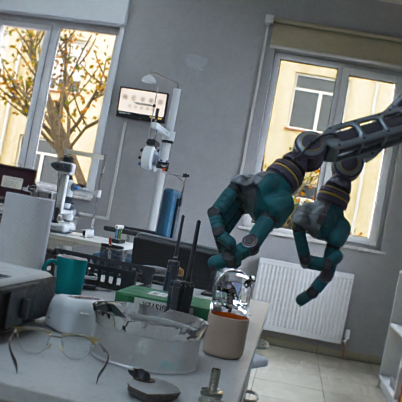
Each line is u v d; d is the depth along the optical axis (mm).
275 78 6237
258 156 6232
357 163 1785
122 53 6313
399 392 4203
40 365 1029
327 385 4762
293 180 1594
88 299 1328
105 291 1977
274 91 6235
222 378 1169
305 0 6122
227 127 6170
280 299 5964
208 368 1228
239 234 6124
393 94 6115
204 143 6190
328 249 1778
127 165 6270
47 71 6504
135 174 6258
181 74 6238
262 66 6150
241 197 1596
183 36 6248
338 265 6008
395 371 4977
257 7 6174
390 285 5946
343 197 1783
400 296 4993
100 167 6300
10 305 1134
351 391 4691
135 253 2820
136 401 939
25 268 1360
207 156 6183
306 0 6121
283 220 1565
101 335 1146
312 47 6058
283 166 1599
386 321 5939
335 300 5904
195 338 1159
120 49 6289
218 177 6164
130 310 1291
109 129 6302
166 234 5243
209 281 2608
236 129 6159
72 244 3896
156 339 1116
